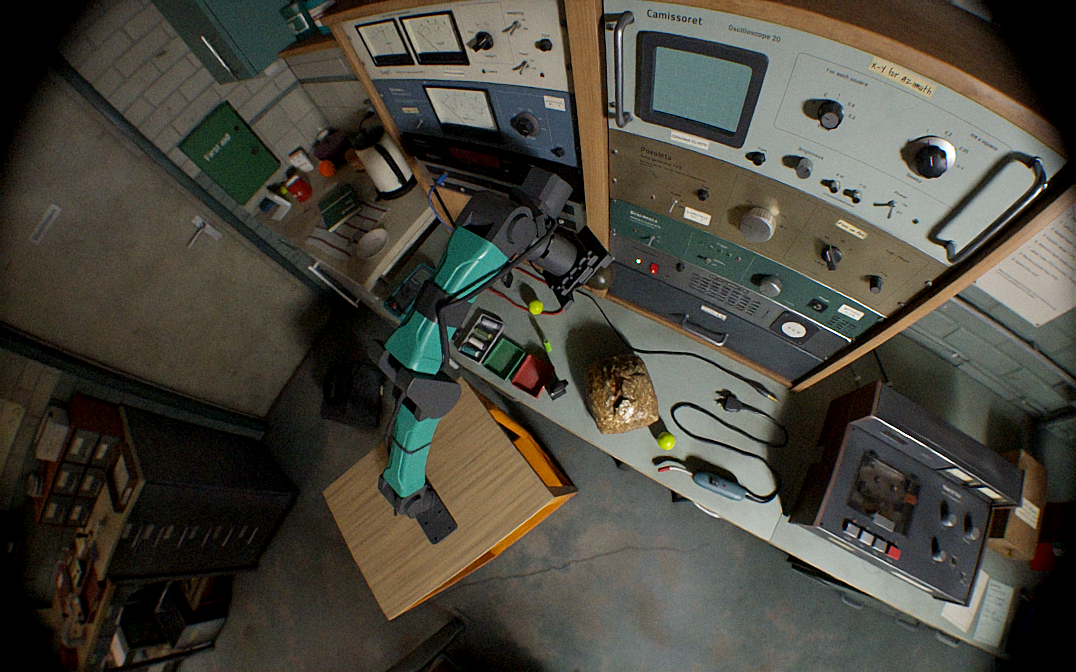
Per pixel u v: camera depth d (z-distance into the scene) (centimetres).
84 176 70.4
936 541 40.7
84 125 62.9
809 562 53.9
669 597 121.9
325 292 188.8
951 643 43.5
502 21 35.0
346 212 112.5
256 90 106.4
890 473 49.4
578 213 63.5
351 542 68.8
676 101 34.4
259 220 130.7
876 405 47.6
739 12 20.7
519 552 140.6
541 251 47.8
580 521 141.4
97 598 72.8
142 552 90.6
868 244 32.4
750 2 19.5
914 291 32.0
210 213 119.8
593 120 41.4
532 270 92.3
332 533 157.4
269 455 180.4
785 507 59.1
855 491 50.1
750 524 59.5
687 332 75.5
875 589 47.6
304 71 110.8
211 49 63.6
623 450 70.5
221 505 122.7
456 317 42.2
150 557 94.2
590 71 35.0
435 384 42.7
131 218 92.3
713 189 41.6
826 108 23.5
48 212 63.4
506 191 69.9
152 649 118.1
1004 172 15.8
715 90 30.5
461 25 37.9
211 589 144.6
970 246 20.9
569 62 36.4
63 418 76.4
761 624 108.9
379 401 178.8
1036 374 41.7
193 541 112.9
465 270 39.2
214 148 98.3
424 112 59.4
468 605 134.5
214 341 147.3
